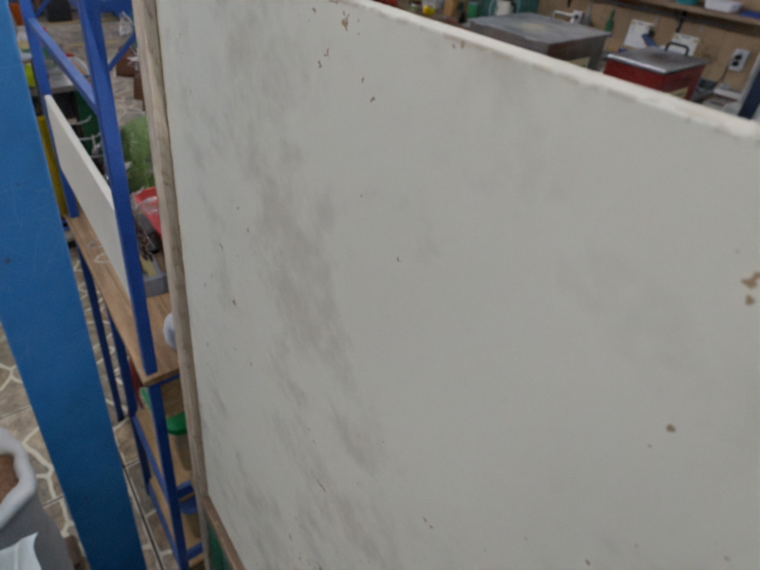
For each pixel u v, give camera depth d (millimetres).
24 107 596
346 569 484
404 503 361
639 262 180
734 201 152
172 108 558
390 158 277
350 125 299
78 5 735
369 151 291
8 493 1106
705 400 174
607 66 1844
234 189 471
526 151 206
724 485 176
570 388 218
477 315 253
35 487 1136
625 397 198
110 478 963
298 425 491
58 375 793
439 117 240
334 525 481
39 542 1204
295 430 501
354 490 424
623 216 181
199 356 746
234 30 390
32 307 717
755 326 156
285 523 608
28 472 1147
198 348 739
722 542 182
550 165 199
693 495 186
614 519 217
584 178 189
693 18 3297
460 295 259
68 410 835
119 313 1274
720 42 3280
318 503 501
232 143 448
